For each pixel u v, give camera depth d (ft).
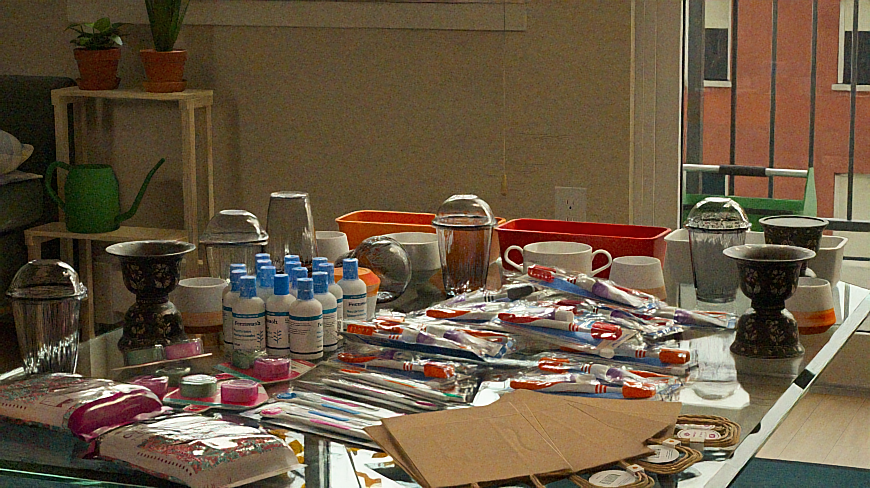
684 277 9.597
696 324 8.643
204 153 14.044
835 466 11.177
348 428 6.898
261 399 7.387
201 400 7.379
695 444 6.685
